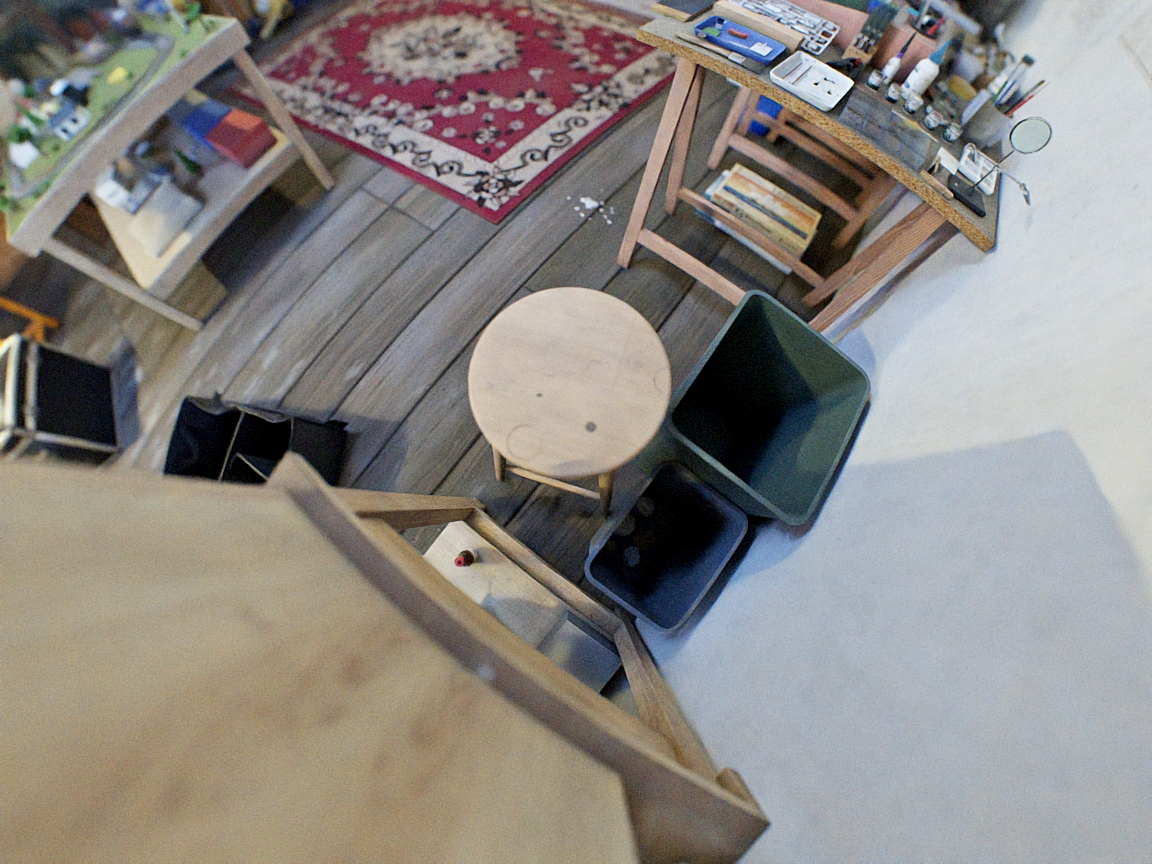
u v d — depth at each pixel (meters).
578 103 1.505
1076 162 0.288
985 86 0.522
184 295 1.337
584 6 1.787
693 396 1.167
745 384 0.923
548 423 0.530
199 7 0.595
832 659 0.349
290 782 0.107
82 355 1.298
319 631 0.207
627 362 0.547
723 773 0.330
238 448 0.942
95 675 0.080
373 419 1.176
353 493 0.436
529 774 0.209
